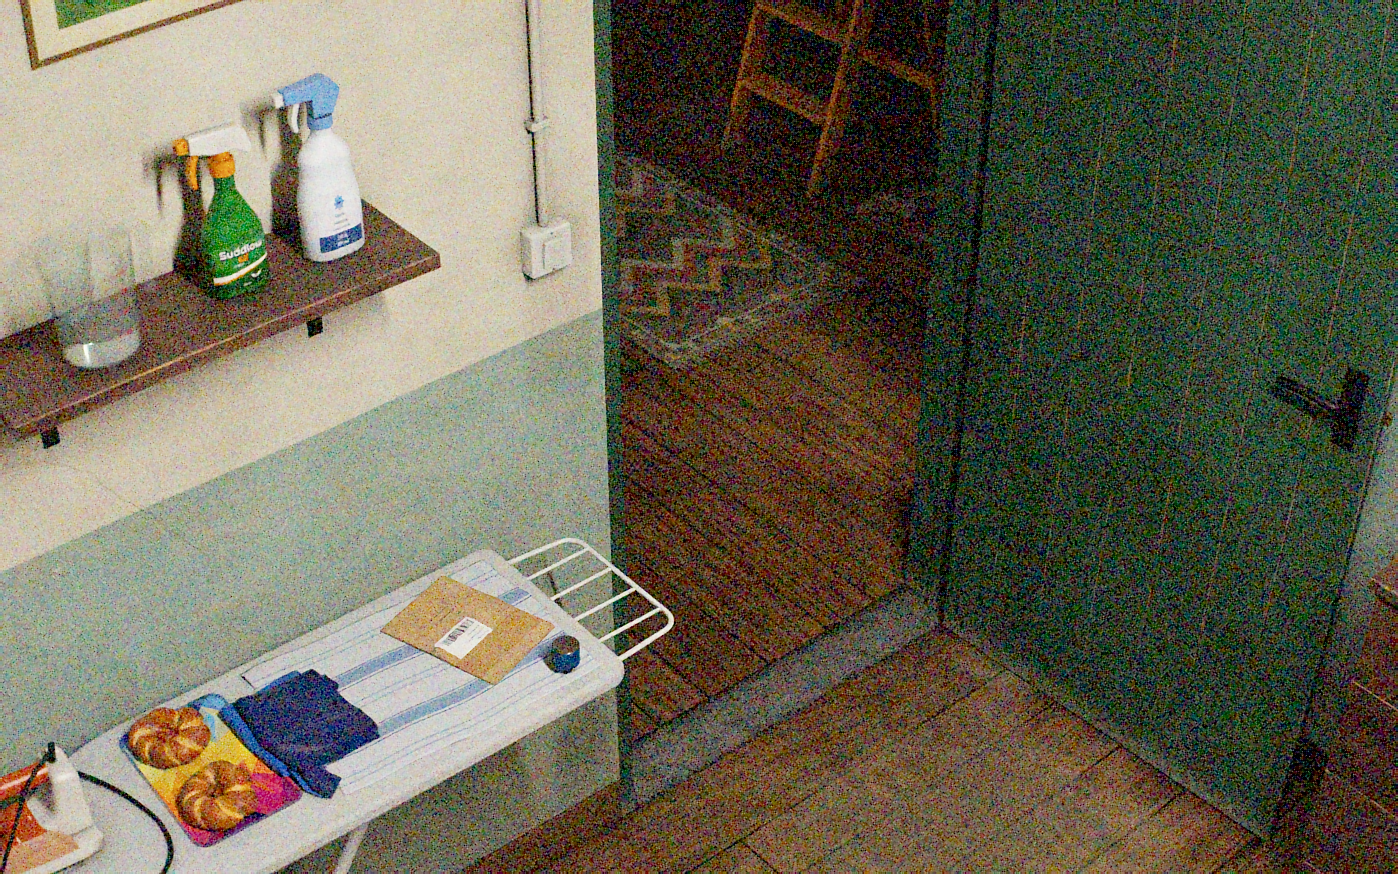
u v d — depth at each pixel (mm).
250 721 2506
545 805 3402
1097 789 3618
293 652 2662
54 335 2242
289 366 2562
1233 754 3457
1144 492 3382
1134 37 2984
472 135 2588
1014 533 3711
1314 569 3126
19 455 2333
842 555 4222
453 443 2836
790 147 5855
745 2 6822
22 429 2089
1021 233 3370
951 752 3712
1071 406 3445
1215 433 3190
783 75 6294
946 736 3750
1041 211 3309
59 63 2123
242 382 2521
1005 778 3650
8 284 2213
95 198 2242
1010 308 3470
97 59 2155
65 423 2359
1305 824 3518
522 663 2644
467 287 2710
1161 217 3096
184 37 2220
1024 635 3809
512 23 2541
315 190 2314
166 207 2317
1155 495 3363
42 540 2416
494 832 3340
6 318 2232
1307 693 3247
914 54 6437
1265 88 2820
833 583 4143
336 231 2355
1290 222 2887
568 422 2980
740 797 3621
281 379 2563
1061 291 3349
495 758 3245
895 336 4959
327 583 2797
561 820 3447
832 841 3524
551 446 2980
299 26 2322
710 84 6239
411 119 2507
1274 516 3154
